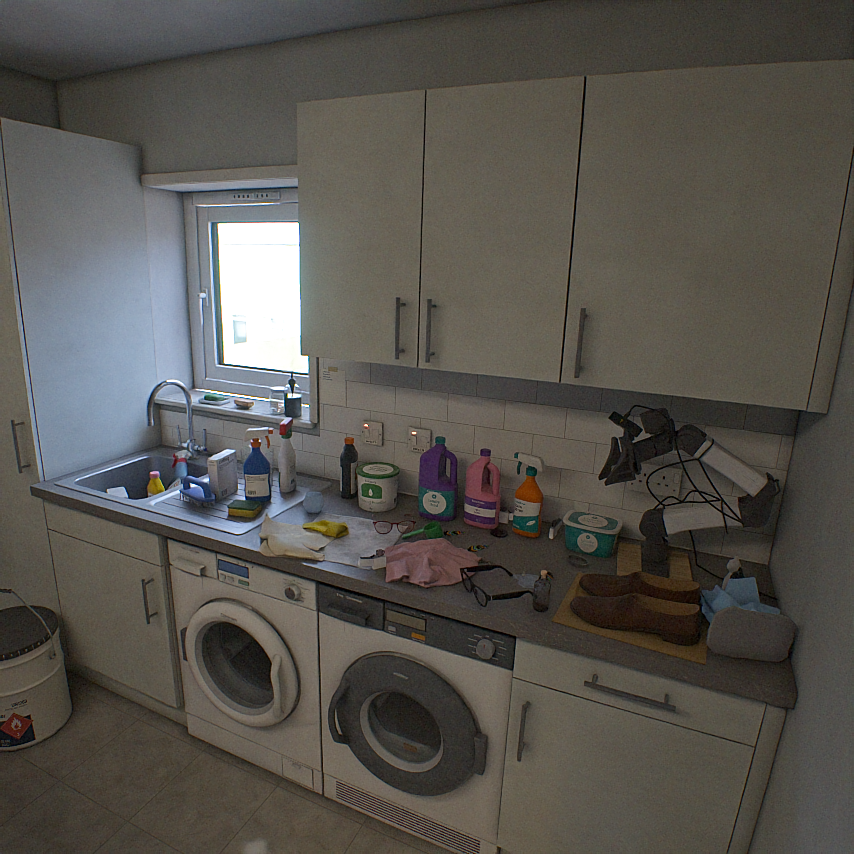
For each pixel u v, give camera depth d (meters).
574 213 1.399
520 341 1.515
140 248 2.369
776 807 1.150
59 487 2.074
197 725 2.104
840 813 0.811
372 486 1.945
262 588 1.789
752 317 1.285
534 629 1.359
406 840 1.778
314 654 1.768
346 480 2.051
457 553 1.654
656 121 1.275
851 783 0.793
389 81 1.833
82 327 2.186
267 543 1.692
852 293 1.194
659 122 1.273
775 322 1.269
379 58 1.828
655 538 1.600
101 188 2.171
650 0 1.495
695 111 1.240
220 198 2.441
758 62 1.431
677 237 1.311
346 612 1.645
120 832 1.751
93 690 2.353
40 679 2.041
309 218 1.687
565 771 1.460
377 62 1.834
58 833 1.731
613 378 1.440
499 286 1.505
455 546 1.746
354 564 1.616
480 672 1.534
